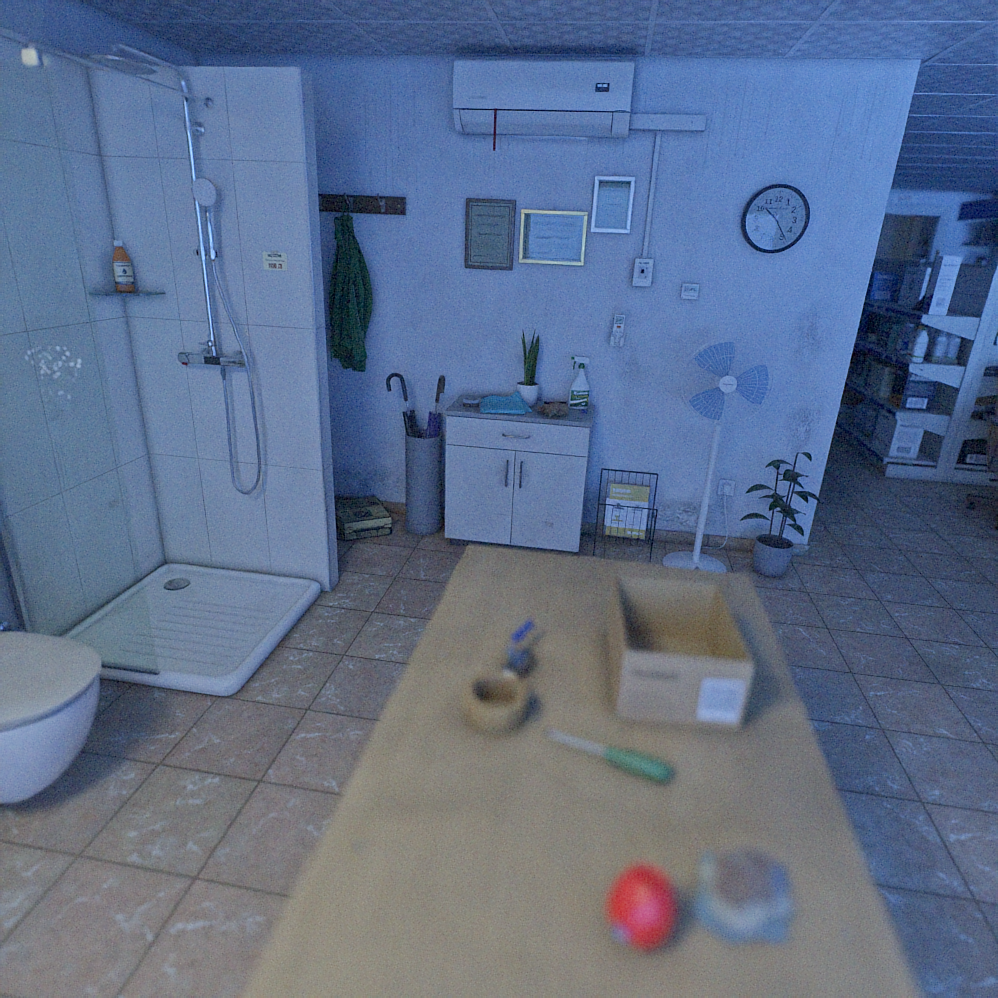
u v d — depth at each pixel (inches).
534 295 134.93
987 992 60.24
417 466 141.10
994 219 327.16
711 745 41.22
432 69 123.46
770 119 117.65
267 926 63.06
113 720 88.13
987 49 104.68
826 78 114.22
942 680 104.50
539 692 45.33
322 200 134.33
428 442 139.32
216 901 65.17
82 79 95.51
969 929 65.84
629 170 124.11
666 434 140.66
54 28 97.33
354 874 31.89
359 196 132.89
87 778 78.80
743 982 27.97
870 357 223.41
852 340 128.28
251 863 69.22
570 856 33.34
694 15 95.53
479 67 115.57
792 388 133.22
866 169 117.98
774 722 43.49
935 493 187.52
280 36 115.48
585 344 136.75
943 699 100.01
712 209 124.18
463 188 129.91
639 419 140.46
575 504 132.68
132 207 102.45
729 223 124.55
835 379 131.30
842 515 168.66
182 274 104.98
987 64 112.54
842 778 84.05
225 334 107.40
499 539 138.20
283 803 76.62
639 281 128.90
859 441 218.54
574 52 116.97
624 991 27.43
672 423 139.62
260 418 111.73
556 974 27.95
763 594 128.13
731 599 58.51
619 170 124.38
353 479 156.53
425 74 123.94
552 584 59.65
